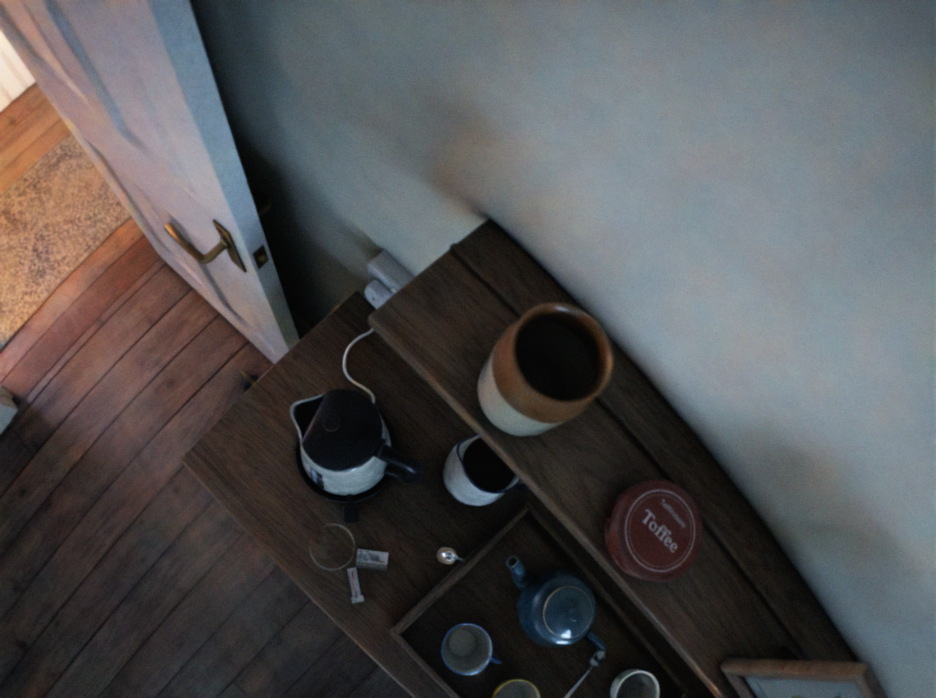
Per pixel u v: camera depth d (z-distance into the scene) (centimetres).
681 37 24.1
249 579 182.6
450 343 54.2
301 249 111.7
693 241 37.2
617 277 47.8
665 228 38.3
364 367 100.2
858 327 31.0
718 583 58.8
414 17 36.1
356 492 95.5
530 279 55.3
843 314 31.3
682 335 47.3
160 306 175.6
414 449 101.8
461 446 83.6
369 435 78.8
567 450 56.1
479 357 54.7
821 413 40.0
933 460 33.0
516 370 42.0
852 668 42.3
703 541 58.5
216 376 179.5
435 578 102.8
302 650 185.5
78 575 173.5
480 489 83.2
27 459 169.5
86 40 50.0
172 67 41.4
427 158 53.1
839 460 42.0
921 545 39.8
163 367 176.6
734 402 48.6
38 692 171.3
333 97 54.3
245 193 68.9
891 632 52.1
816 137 23.4
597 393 42.9
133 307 174.1
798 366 38.4
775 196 28.5
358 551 99.0
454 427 102.7
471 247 54.3
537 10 28.8
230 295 135.5
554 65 32.1
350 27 41.8
